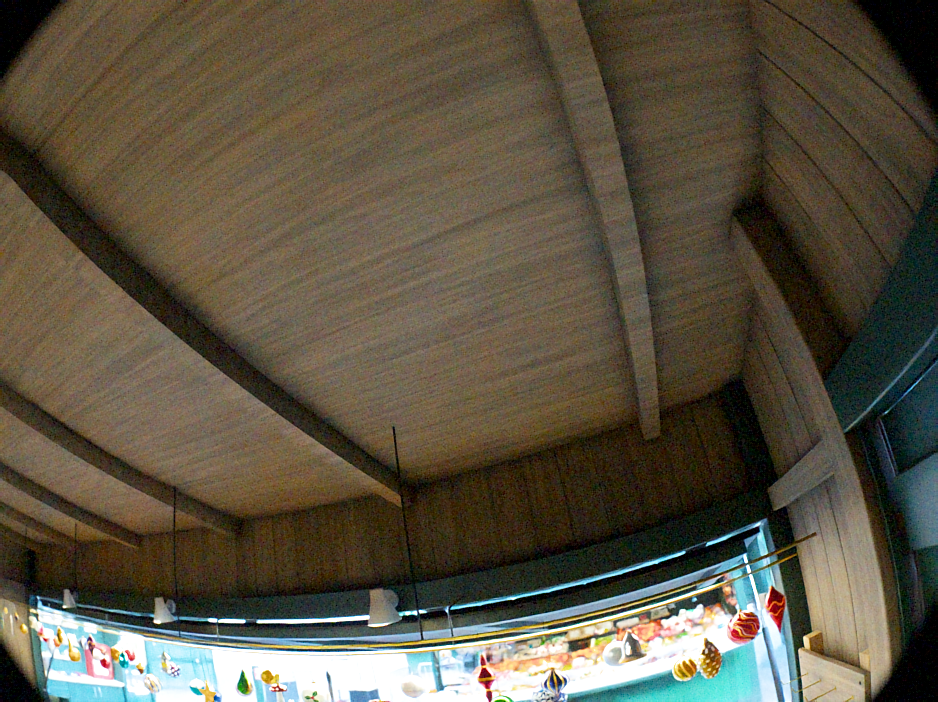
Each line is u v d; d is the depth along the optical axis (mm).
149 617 1576
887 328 334
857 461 461
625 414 1206
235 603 1357
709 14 421
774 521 940
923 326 267
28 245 548
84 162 477
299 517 1495
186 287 702
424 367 948
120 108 435
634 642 719
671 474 1151
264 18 399
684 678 755
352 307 794
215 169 548
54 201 478
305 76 472
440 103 527
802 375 594
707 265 795
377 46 456
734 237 715
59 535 1778
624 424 1251
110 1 304
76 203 523
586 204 673
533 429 1205
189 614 1399
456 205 656
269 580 1429
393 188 621
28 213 446
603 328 911
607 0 420
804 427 758
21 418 842
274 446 1144
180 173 539
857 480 454
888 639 330
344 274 734
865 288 436
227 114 489
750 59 467
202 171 546
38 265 586
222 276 698
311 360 892
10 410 811
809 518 786
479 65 490
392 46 459
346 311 800
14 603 1776
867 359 389
